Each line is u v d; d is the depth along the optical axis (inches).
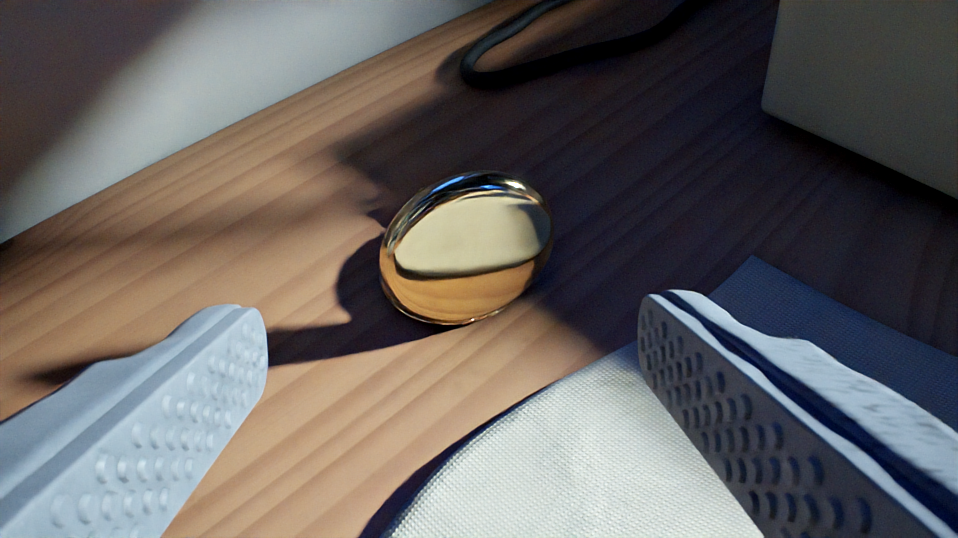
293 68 12.96
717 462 3.57
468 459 7.03
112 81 10.86
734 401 3.33
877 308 7.95
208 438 3.80
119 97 11.07
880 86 8.77
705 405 3.72
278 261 9.65
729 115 11.07
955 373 7.10
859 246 8.70
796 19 9.24
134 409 2.97
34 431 2.63
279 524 6.82
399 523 6.57
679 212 9.52
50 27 9.84
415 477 7.06
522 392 7.68
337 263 9.50
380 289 9.05
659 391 4.63
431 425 7.49
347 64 13.70
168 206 10.88
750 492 3.10
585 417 7.29
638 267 8.86
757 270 8.52
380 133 11.71
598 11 14.22
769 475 2.88
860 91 9.04
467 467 6.97
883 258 8.51
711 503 6.48
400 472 7.12
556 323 8.34
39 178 10.82
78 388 3.18
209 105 12.21
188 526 6.88
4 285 9.93
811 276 8.43
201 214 10.63
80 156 11.11
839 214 9.17
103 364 3.50
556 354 8.00
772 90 10.16
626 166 10.38
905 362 7.30
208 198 10.91
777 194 9.58
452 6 14.68
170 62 11.35
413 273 7.36
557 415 7.35
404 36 14.27
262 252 9.83
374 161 11.14
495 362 8.01
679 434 7.04
